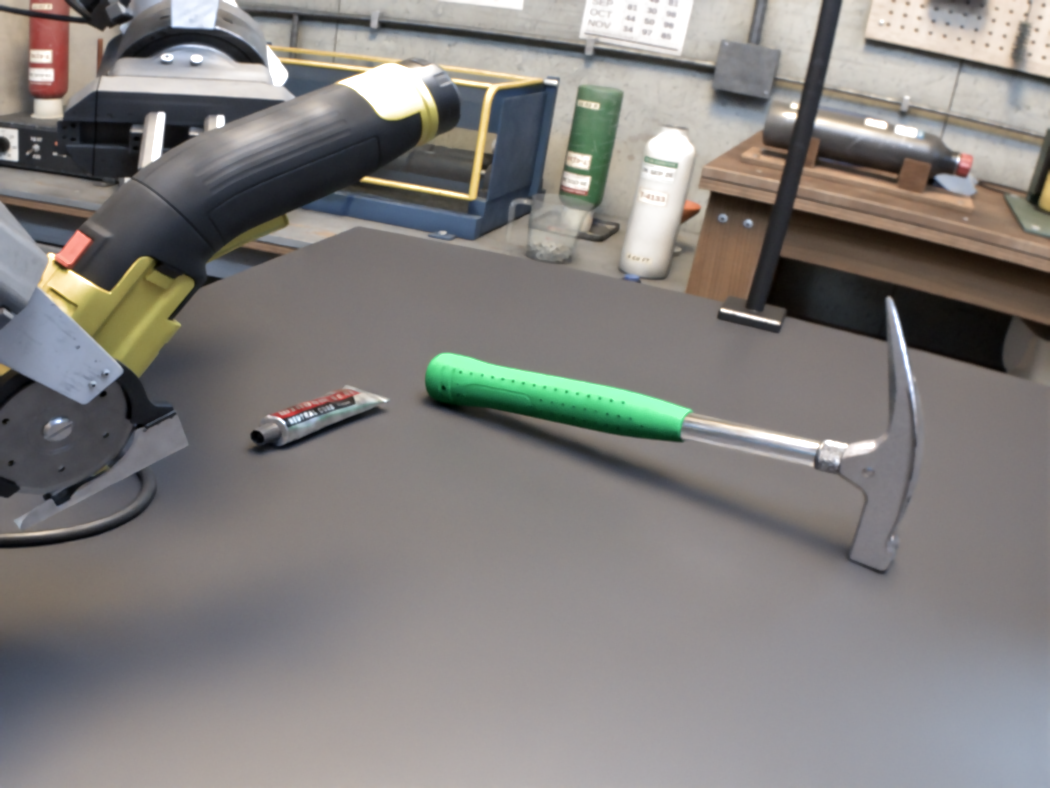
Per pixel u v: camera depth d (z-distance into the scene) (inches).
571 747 17.18
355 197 73.54
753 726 17.79
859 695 18.65
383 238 45.12
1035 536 24.77
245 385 29.81
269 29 87.93
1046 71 60.11
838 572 22.67
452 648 19.51
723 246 56.60
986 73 63.04
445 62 82.36
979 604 21.69
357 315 35.76
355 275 39.90
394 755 16.83
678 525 24.19
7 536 21.49
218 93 19.75
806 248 54.75
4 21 82.51
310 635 19.62
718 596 21.55
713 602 21.34
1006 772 16.62
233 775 16.20
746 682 18.94
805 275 77.09
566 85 78.73
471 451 26.96
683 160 61.36
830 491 26.30
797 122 34.43
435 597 20.99
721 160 56.27
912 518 25.24
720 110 74.03
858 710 18.24
